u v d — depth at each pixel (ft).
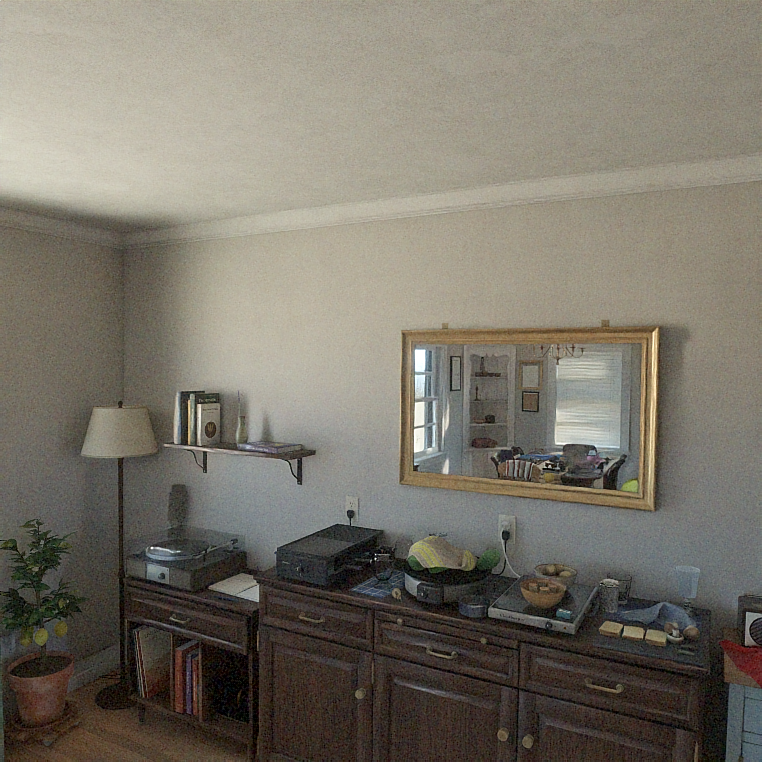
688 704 5.689
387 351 8.978
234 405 10.325
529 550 8.074
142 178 7.866
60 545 9.530
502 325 8.180
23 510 9.889
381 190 8.331
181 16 4.154
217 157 7.049
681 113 5.637
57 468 10.404
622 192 7.433
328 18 4.174
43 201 9.002
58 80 5.106
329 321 9.426
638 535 7.450
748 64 4.684
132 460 11.498
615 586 6.842
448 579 7.005
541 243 7.919
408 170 7.460
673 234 7.202
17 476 9.791
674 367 7.230
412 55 4.670
